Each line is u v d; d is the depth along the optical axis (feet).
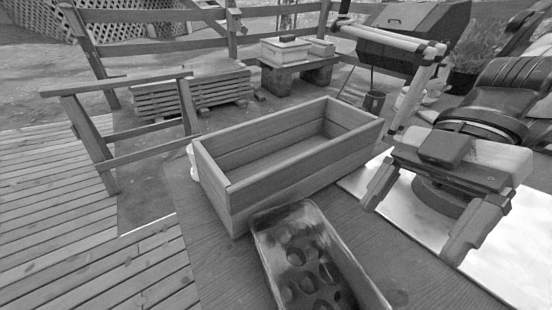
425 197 1.948
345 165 2.084
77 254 4.297
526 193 2.098
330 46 10.095
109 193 5.302
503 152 0.794
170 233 4.533
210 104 8.596
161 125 6.460
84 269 4.053
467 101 0.943
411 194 2.050
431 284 1.509
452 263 0.781
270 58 9.787
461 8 6.260
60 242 4.482
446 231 1.768
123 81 4.816
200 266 1.564
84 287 3.845
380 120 2.034
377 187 1.009
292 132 2.429
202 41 9.546
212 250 1.651
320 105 2.464
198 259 1.602
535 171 2.372
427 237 1.722
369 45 7.446
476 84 0.966
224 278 1.501
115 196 5.346
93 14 7.628
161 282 3.833
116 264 4.094
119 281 3.880
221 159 2.037
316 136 2.696
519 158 0.770
